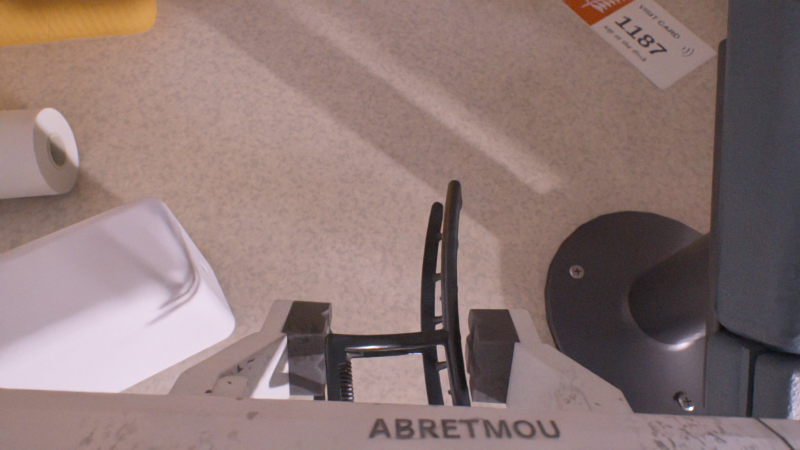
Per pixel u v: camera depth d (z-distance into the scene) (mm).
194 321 179
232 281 229
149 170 249
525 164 269
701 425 82
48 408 79
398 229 247
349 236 243
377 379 216
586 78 298
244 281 229
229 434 76
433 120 276
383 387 215
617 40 312
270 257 235
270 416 80
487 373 120
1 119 211
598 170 271
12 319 144
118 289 150
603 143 279
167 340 181
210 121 264
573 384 102
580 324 228
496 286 238
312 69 284
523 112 283
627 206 263
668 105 294
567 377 104
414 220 249
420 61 293
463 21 309
